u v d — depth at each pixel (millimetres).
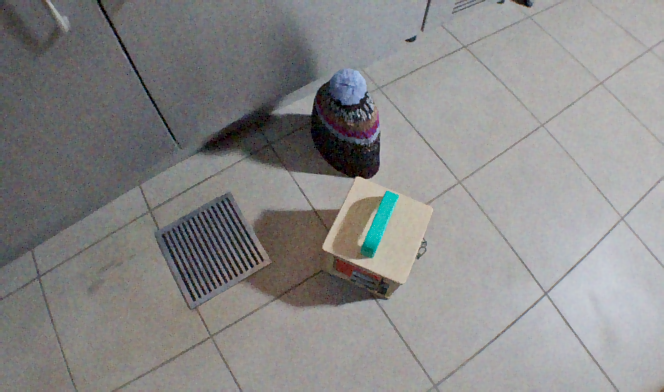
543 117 1005
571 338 757
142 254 848
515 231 866
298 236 866
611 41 1152
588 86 1059
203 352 760
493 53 1104
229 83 739
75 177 683
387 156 950
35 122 537
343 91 715
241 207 896
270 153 955
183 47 607
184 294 807
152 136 730
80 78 531
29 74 472
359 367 749
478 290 810
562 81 1064
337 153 881
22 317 778
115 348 757
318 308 800
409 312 794
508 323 778
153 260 842
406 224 711
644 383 709
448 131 981
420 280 823
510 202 897
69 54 489
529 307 791
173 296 809
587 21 1191
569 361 736
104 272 828
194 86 692
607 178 924
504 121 997
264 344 769
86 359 744
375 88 1039
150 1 504
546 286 809
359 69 1061
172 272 831
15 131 525
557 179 923
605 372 722
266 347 766
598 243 848
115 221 881
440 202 899
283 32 708
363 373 743
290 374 744
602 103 1032
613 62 1108
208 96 735
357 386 733
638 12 1224
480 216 883
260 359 756
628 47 1142
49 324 773
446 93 1034
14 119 509
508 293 806
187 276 824
